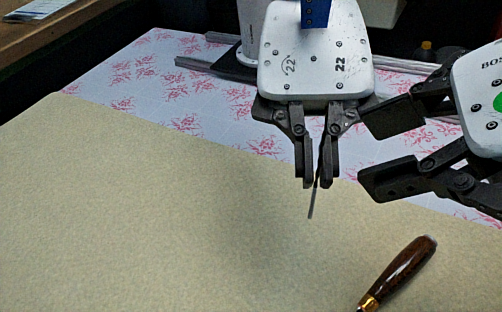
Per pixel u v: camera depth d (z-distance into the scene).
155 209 0.542
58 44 0.997
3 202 0.594
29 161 0.664
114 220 0.536
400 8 1.619
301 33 0.321
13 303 0.457
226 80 0.793
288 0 0.333
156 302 0.434
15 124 0.756
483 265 0.419
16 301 0.458
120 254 0.491
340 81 0.307
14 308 0.452
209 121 0.691
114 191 0.580
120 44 2.133
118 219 0.537
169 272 0.462
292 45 0.319
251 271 0.449
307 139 0.301
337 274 0.432
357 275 0.428
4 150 0.697
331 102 0.310
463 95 0.228
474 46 1.843
